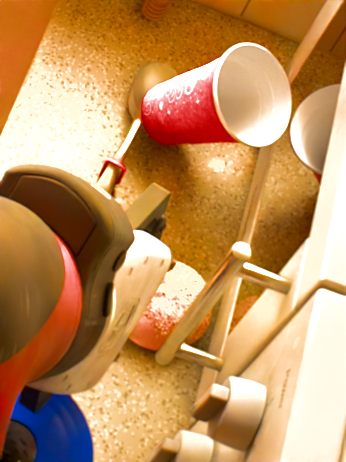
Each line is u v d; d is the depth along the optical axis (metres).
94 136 0.989
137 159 0.987
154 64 1.024
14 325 0.450
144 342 0.872
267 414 0.646
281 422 0.612
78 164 0.968
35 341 0.479
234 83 0.965
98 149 0.982
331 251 0.666
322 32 0.936
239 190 0.996
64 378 0.630
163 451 0.725
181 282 0.887
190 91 0.922
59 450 0.717
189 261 0.942
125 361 0.875
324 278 0.654
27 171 0.562
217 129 0.905
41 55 1.024
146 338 0.870
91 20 1.062
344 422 0.604
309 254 0.700
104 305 0.576
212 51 1.078
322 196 0.725
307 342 0.629
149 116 0.967
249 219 0.929
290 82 0.989
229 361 0.795
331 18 0.922
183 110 0.927
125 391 0.861
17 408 0.726
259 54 0.932
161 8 1.067
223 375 0.795
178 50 1.068
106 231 0.547
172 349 0.799
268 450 0.614
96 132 0.992
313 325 0.635
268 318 0.736
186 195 0.979
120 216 0.577
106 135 0.993
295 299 0.692
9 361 0.455
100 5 1.075
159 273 0.687
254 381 0.705
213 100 0.890
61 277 0.502
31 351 0.476
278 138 0.918
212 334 0.908
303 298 0.674
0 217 0.476
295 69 0.987
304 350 0.627
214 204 0.981
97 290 0.562
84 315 0.544
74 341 0.540
